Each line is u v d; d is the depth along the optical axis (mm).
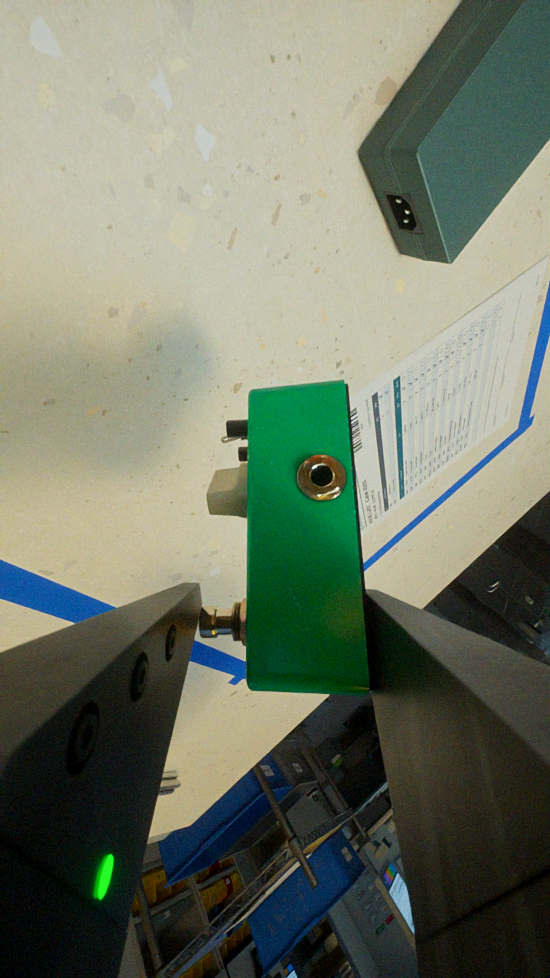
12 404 188
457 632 82
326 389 131
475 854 52
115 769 63
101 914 61
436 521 601
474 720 53
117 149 158
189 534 309
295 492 121
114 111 152
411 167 195
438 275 301
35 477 214
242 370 250
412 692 77
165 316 205
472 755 53
